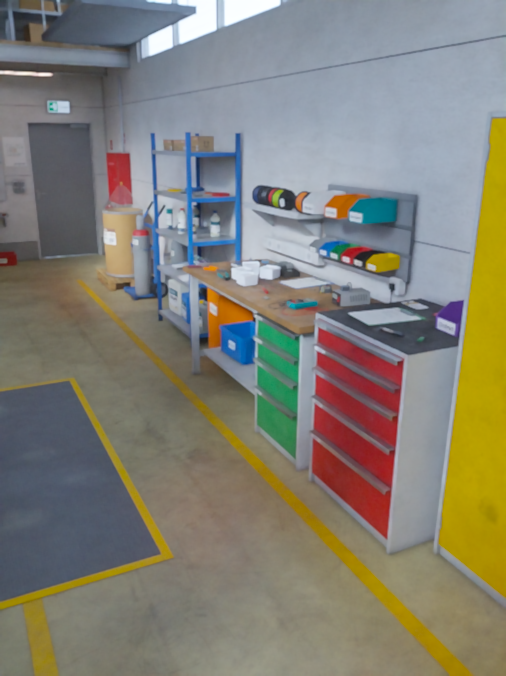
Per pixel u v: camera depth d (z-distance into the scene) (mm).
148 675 2175
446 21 3009
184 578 2655
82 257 9775
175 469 3530
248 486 3362
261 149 4932
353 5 3639
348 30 3714
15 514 3094
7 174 9013
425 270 3386
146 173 7842
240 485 3371
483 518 2510
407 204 3395
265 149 4871
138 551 2822
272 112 4689
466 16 2894
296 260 4664
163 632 2364
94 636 2343
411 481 2734
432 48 3132
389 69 3430
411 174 3383
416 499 2785
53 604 2503
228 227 5734
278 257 4920
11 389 4627
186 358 5313
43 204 9469
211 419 4159
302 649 2290
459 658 2254
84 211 9775
